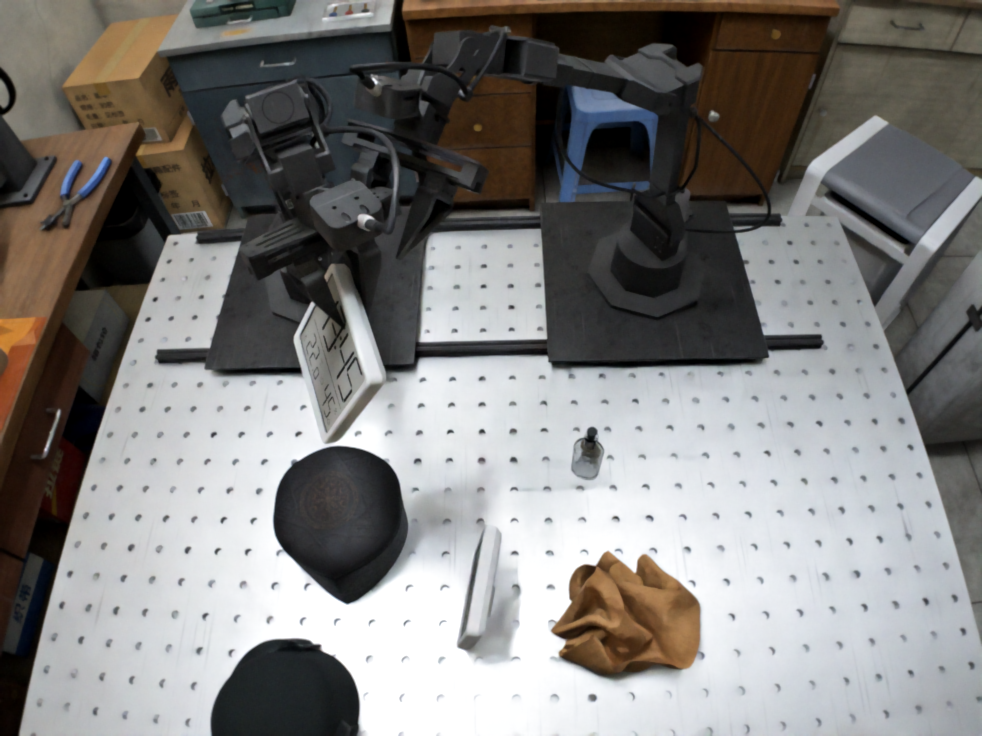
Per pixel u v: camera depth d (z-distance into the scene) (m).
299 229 0.562
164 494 1.006
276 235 0.565
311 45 1.748
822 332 1.115
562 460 1.010
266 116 0.508
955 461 1.700
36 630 1.391
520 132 1.974
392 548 0.887
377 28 1.696
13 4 1.616
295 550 0.850
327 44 1.748
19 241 1.281
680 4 1.589
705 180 2.141
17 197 1.340
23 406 1.077
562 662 0.849
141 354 1.160
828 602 0.867
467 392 1.084
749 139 1.988
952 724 0.760
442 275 1.223
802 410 1.034
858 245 1.569
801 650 0.835
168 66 1.971
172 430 1.070
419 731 0.809
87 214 1.309
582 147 1.979
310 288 0.571
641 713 0.807
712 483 0.979
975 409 1.485
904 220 1.404
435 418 1.060
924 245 1.381
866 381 1.057
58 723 0.814
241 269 1.224
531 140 2.023
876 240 1.485
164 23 1.995
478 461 1.025
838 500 0.948
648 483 0.982
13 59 1.645
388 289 1.177
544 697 0.826
